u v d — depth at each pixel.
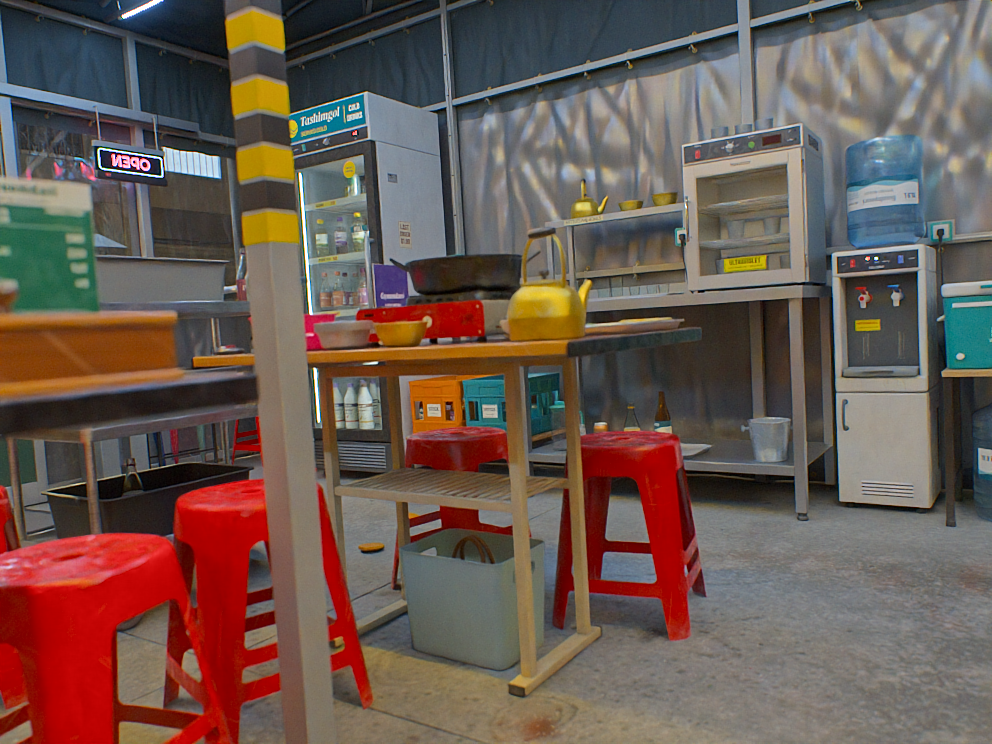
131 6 4.210
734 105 3.463
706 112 3.542
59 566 1.145
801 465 2.818
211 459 4.914
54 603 1.054
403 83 4.510
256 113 1.183
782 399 3.461
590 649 1.839
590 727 1.487
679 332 1.731
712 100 3.519
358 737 1.501
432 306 1.705
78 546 1.263
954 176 3.037
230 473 2.429
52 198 0.864
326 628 1.281
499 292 1.735
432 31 4.339
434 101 4.378
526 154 4.103
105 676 1.074
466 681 1.711
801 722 1.459
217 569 1.474
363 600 2.272
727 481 3.574
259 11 1.183
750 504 3.124
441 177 4.410
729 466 2.966
